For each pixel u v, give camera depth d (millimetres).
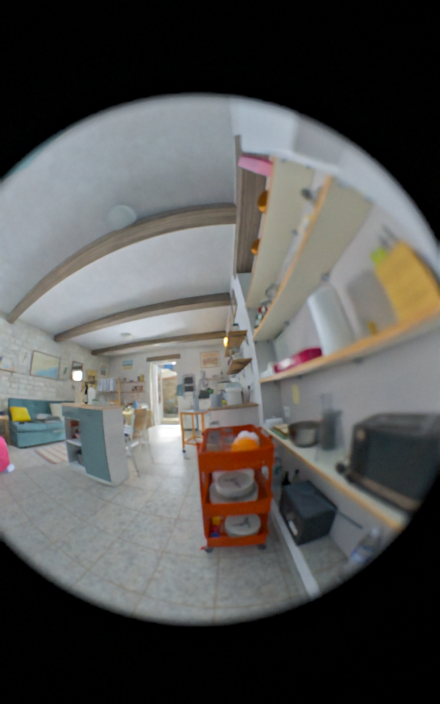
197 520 681
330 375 488
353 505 175
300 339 728
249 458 499
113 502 781
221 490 547
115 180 464
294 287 517
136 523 594
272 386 1102
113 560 223
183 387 4370
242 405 1195
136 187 578
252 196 581
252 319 1261
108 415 1266
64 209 504
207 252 1371
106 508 678
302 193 207
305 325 655
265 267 783
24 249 597
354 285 280
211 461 519
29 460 862
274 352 1158
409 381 119
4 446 535
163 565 268
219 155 374
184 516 728
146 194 660
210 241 1224
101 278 1498
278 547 311
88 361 3899
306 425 623
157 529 566
